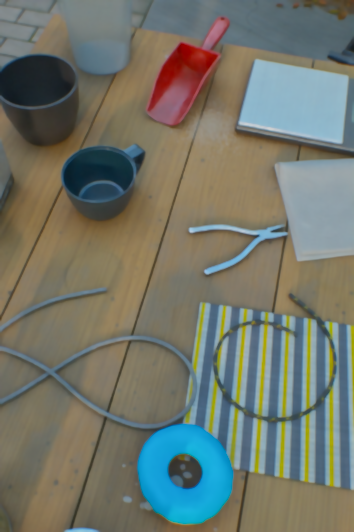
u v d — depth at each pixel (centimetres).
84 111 83.6
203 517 50.0
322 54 226.9
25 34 230.0
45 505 53.0
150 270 68.1
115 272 67.8
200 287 66.9
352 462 55.7
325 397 58.9
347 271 68.7
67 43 92.7
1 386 59.5
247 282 67.5
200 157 78.9
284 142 80.9
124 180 73.9
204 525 52.4
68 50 91.7
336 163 77.0
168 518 50.3
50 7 241.6
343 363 61.6
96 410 57.8
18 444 56.1
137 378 60.3
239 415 58.1
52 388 59.5
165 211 73.3
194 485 54.4
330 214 73.0
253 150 79.9
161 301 65.7
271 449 56.2
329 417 58.2
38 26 233.7
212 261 69.1
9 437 56.5
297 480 54.8
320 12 243.4
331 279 68.0
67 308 64.9
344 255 69.8
